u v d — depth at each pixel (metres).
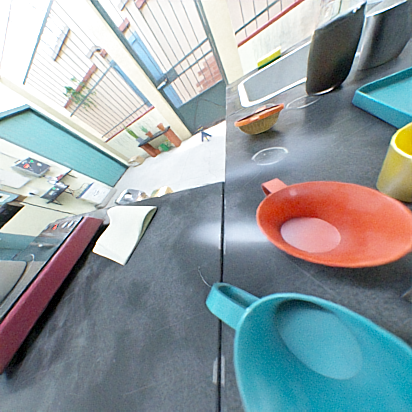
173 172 2.225
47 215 2.286
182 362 0.113
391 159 0.089
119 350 0.144
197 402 0.096
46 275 0.241
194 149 2.390
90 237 0.310
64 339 0.188
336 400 0.065
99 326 0.174
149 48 2.622
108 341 0.156
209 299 0.092
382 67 0.214
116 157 3.633
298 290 0.106
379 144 0.144
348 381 0.072
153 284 0.173
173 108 2.432
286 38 1.535
